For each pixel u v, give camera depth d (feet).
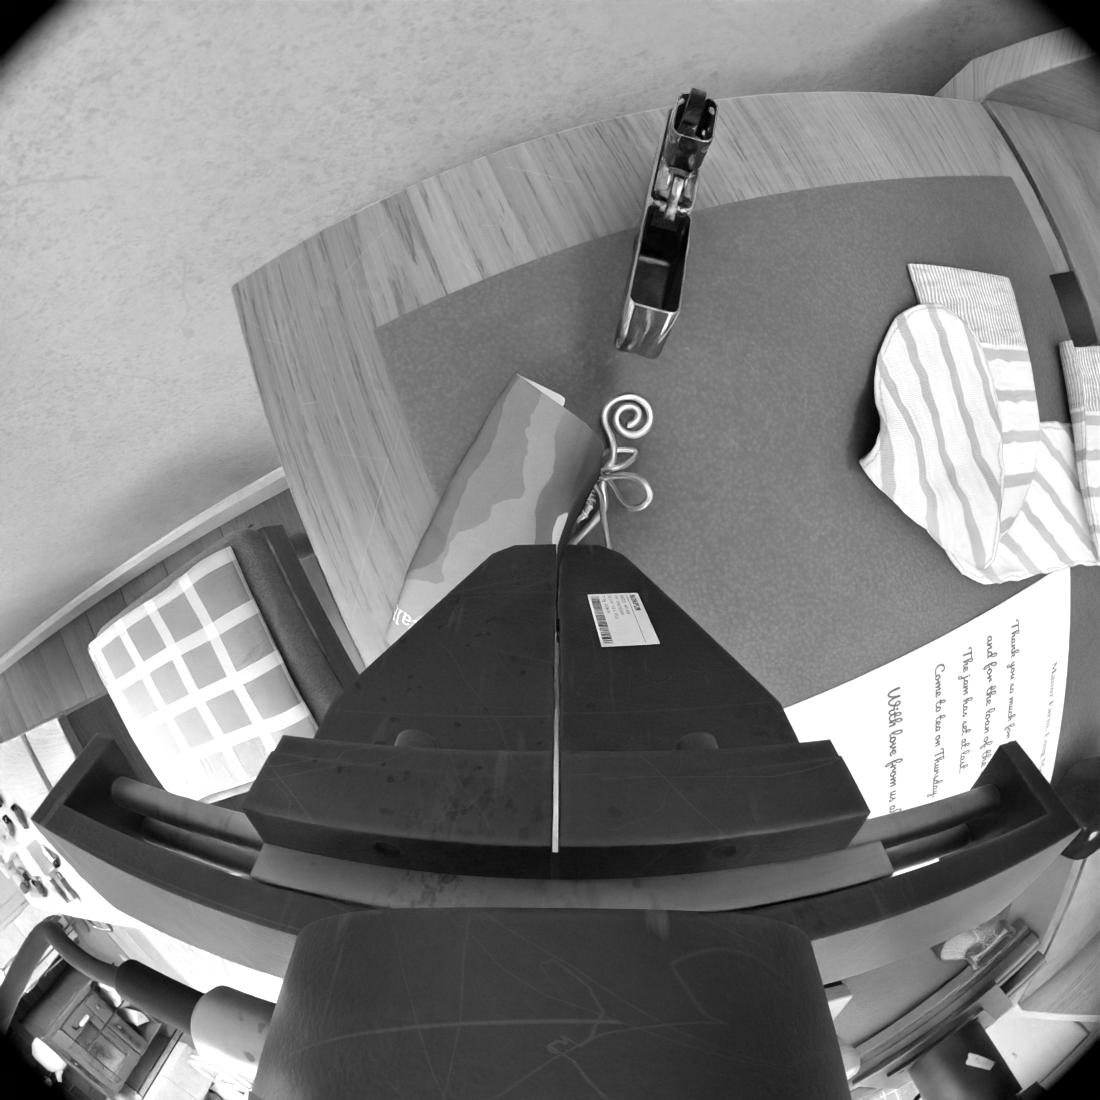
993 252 0.442
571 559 0.372
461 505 0.471
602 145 0.453
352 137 0.622
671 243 0.396
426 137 0.702
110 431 1.112
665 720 0.219
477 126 0.720
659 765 0.169
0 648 2.511
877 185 0.442
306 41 0.376
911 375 0.464
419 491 0.512
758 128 0.441
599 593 0.326
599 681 0.245
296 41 0.368
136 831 0.176
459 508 0.471
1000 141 0.406
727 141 0.446
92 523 1.673
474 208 0.469
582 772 0.166
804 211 0.454
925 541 0.503
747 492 0.502
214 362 1.143
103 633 1.541
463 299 0.482
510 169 0.461
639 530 0.510
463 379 0.494
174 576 1.602
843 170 0.444
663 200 0.357
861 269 0.462
